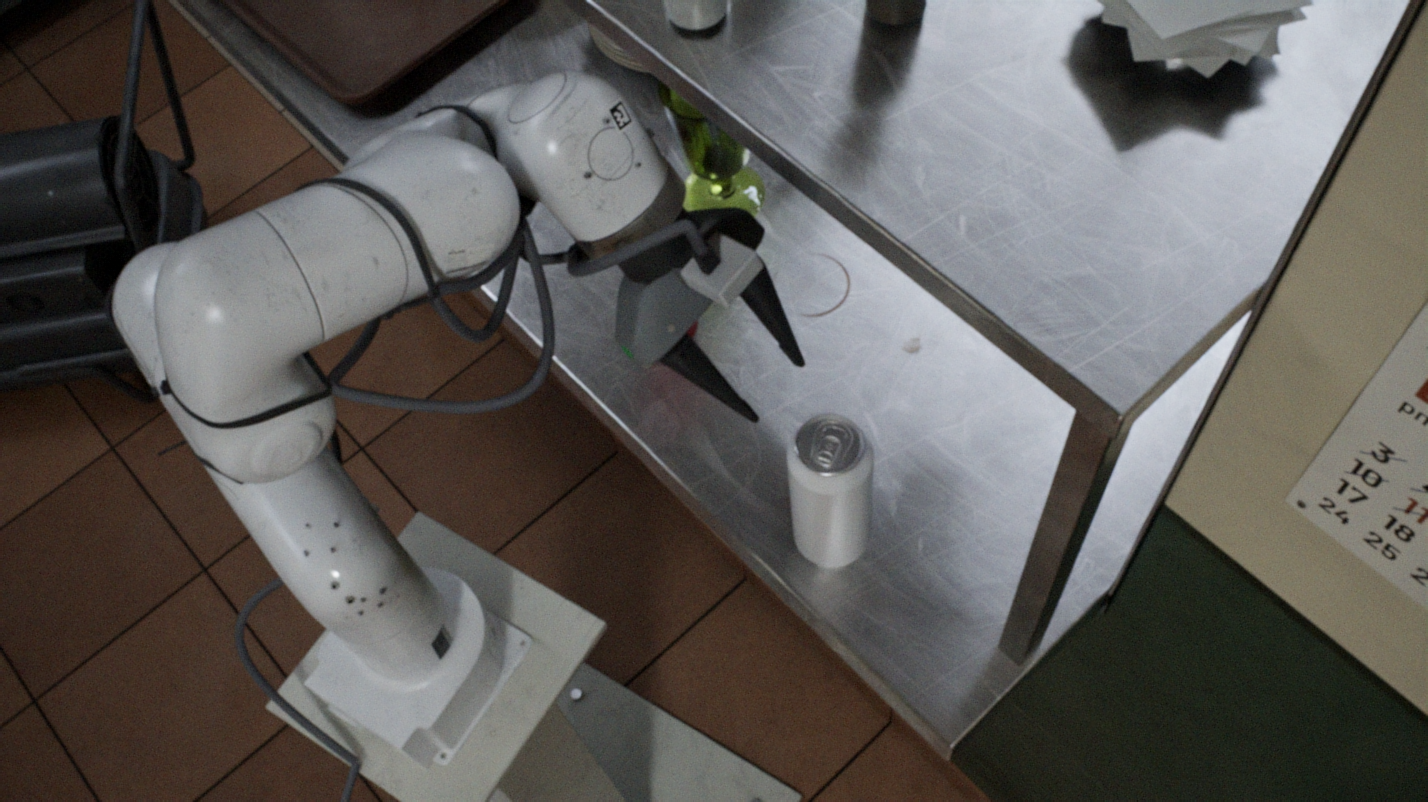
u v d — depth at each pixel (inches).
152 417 92.10
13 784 79.79
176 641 83.56
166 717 81.11
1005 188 27.68
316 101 54.68
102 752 80.33
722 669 79.81
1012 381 45.52
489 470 87.86
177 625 84.10
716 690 79.19
